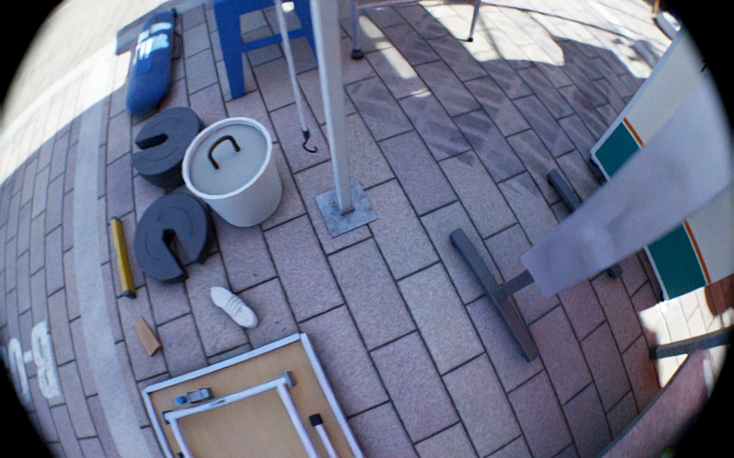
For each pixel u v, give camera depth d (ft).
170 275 2.311
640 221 0.742
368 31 3.450
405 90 3.099
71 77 3.568
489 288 2.319
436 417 2.108
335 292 2.432
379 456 2.011
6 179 2.927
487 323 2.340
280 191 2.635
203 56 3.387
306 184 2.736
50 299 2.339
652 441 1.281
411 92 3.090
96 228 2.612
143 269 2.324
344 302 2.407
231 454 1.934
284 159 2.823
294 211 2.653
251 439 1.987
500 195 2.702
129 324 2.308
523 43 3.473
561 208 2.664
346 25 3.499
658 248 2.227
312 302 2.406
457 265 2.497
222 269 2.488
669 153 0.556
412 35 3.429
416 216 2.635
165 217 2.480
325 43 1.179
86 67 3.605
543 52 3.434
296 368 2.182
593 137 2.966
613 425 1.962
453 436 2.052
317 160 2.815
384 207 2.662
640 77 3.473
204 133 2.238
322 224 2.614
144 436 1.973
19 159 3.039
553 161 2.836
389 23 3.514
